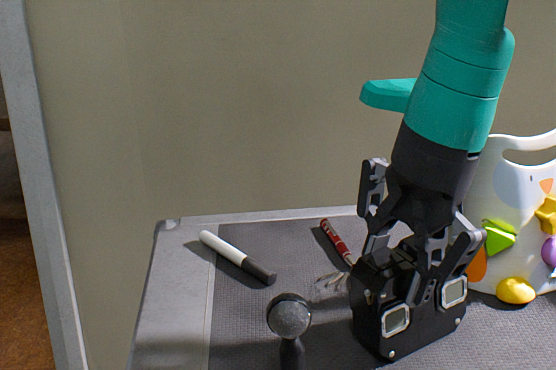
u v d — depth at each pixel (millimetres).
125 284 1218
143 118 1140
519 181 767
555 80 1087
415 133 655
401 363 710
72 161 1165
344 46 1092
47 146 1151
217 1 1085
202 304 823
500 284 781
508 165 766
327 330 764
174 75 1118
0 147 2389
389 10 1074
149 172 1163
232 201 1167
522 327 740
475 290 801
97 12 1100
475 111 632
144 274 1211
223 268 885
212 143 1144
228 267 886
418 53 1088
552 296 779
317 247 907
